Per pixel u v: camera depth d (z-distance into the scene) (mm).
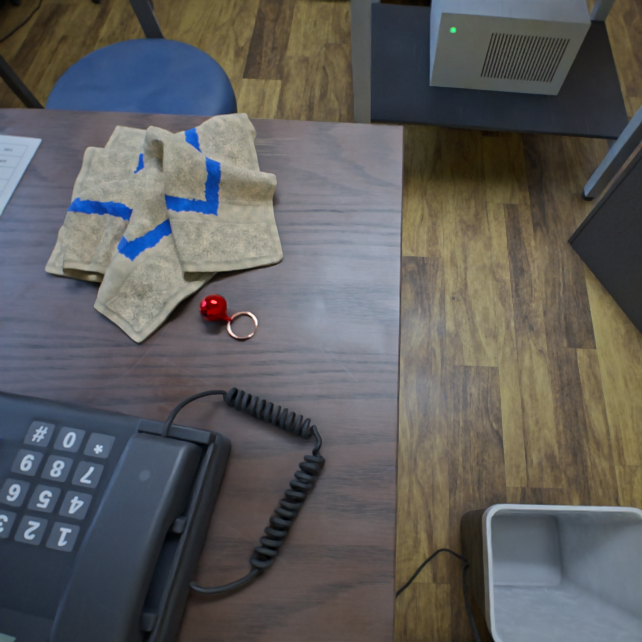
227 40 1611
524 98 1229
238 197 412
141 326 381
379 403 368
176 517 285
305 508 335
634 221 1069
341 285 408
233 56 1580
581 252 1294
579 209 1379
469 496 1048
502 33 1078
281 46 1609
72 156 453
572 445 1102
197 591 298
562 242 1330
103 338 380
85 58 885
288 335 388
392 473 348
